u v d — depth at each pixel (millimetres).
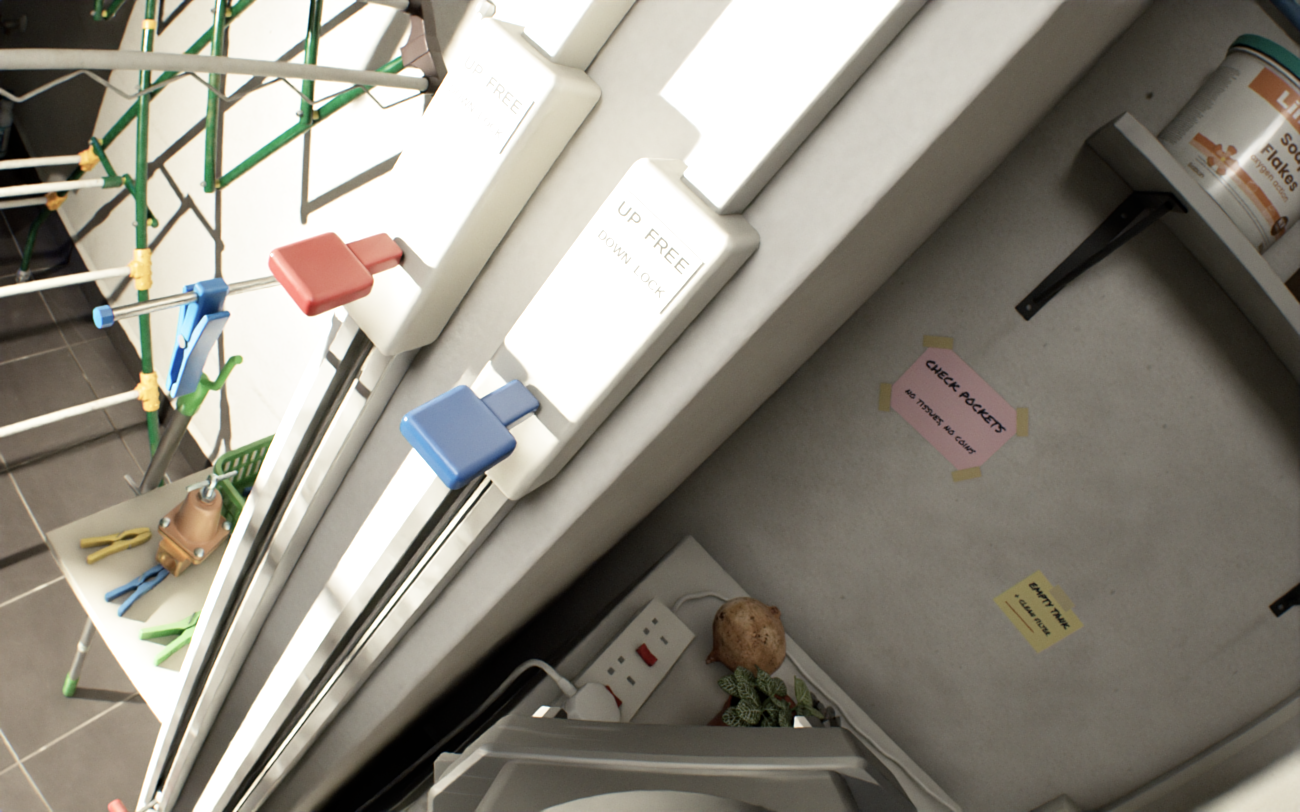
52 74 1627
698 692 844
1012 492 880
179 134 1397
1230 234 515
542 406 235
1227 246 519
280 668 412
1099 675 881
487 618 343
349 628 336
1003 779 977
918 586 964
